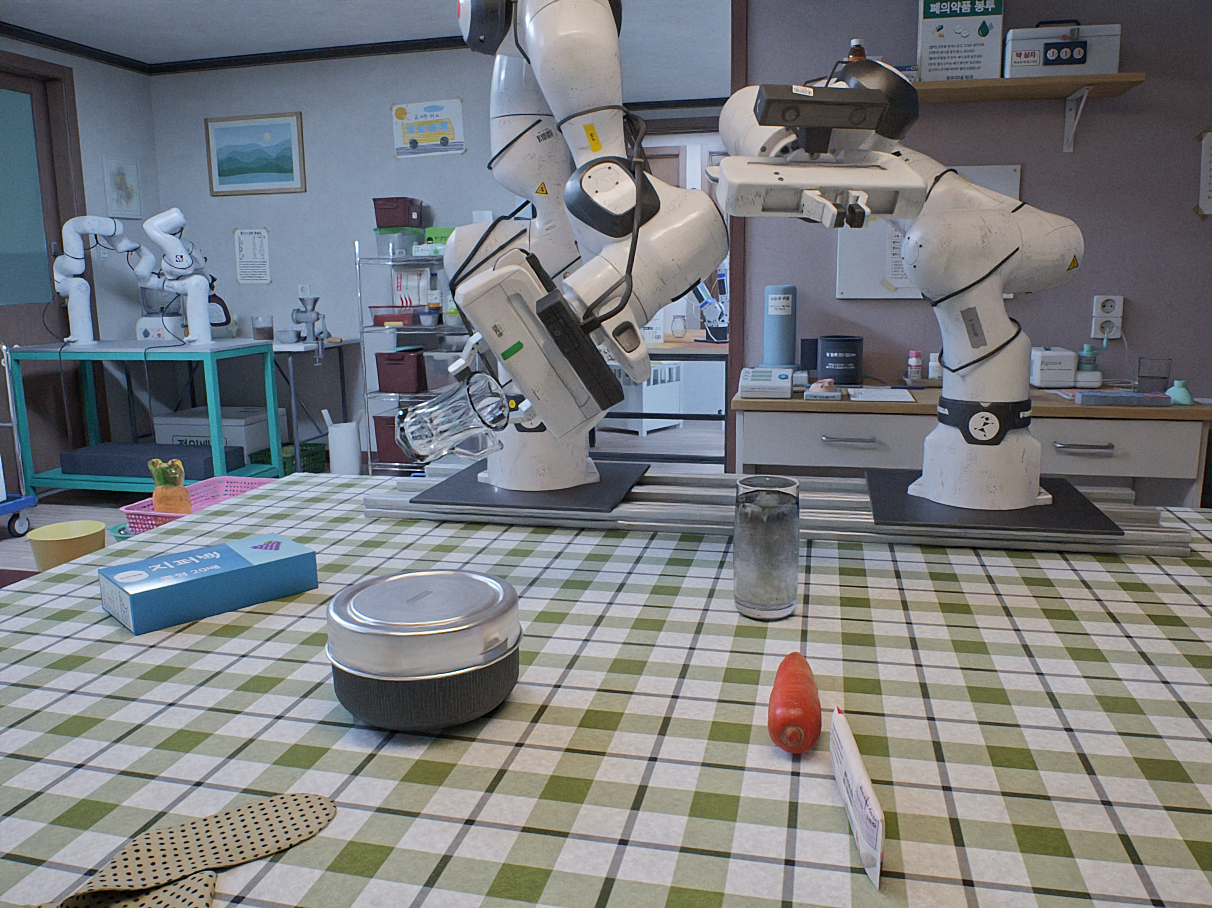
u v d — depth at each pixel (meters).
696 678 0.800
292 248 5.057
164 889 0.520
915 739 0.689
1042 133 2.439
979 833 0.571
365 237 4.946
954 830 0.575
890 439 2.208
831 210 0.813
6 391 4.358
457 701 0.693
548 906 0.512
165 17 4.099
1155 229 2.419
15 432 3.767
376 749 0.686
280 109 4.920
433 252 4.485
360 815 0.601
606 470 1.470
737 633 0.898
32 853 0.559
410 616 0.704
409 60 4.707
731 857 0.553
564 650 0.864
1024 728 0.701
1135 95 2.370
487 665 0.699
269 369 4.363
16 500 3.749
